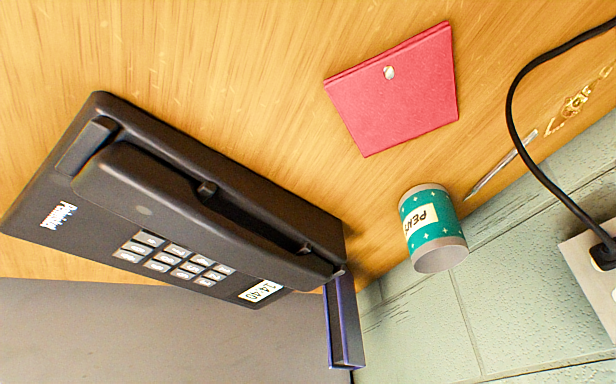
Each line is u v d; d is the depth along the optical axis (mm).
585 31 216
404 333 487
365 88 196
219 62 174
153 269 283
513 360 336
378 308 555
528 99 253
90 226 234
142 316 390
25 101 176
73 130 178
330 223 315
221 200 223
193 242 212
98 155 168
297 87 194
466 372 382
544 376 309
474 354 377
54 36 154
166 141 191
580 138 319
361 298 607
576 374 288
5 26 149
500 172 339
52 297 347
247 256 228
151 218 194
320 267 282
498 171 324
